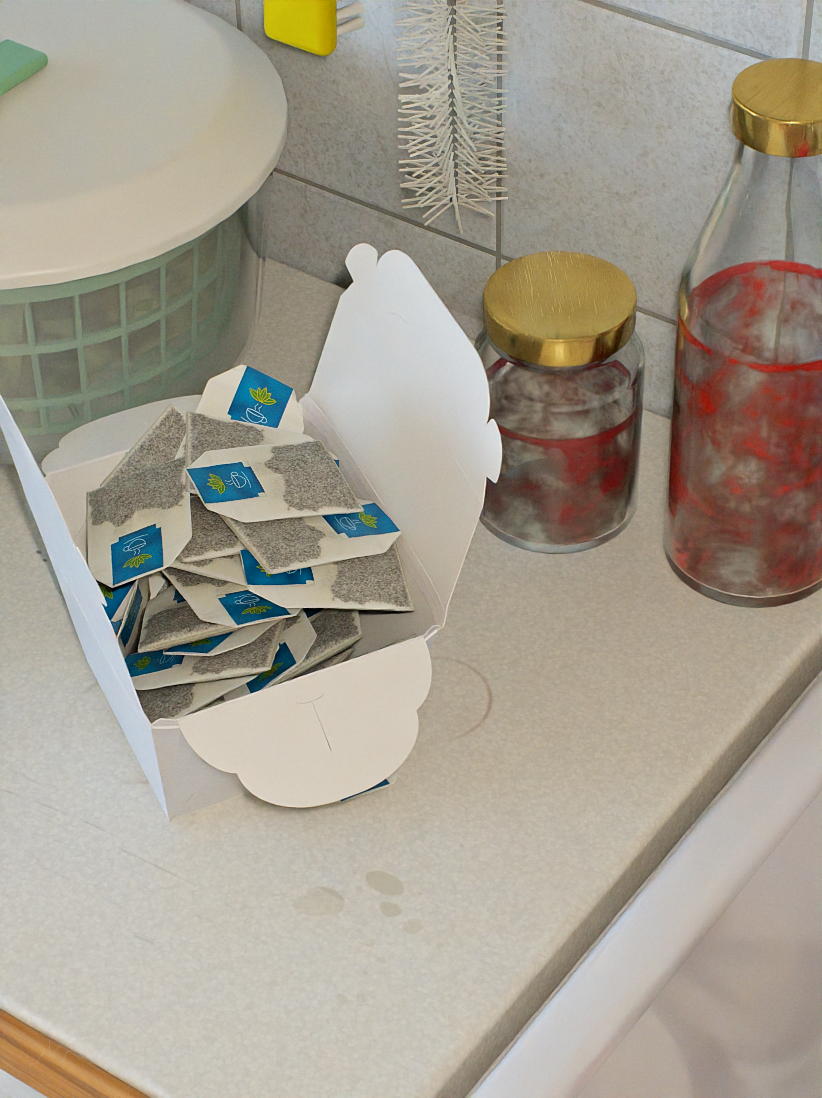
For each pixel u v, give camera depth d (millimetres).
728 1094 1099
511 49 1178
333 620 1038
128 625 1029
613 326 1102
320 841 1045
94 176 1121
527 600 1149
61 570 1014
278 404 1073
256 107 1177
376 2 1210
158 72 1182
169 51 1196
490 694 1105
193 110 1159
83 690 1111
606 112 1166
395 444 1028
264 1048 969
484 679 1112
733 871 1032
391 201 1278
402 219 1282
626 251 1205
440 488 1002
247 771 971
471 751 1081
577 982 990
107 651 973
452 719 1095
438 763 1076
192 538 1019
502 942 1004
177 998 987
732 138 1132
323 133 1278
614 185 1187
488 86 1199
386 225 1289
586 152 1186
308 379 1269
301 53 1257
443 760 1077
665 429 1236
